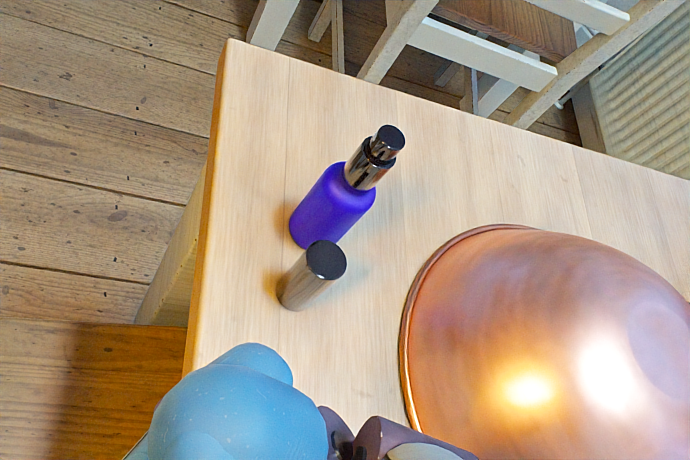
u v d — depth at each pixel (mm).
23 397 542
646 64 1555
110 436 556
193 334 330
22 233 1055
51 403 549
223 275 345
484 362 338
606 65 1681
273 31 1386
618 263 371
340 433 102
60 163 1139
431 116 479
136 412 574
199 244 370
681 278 519
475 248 403
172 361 608
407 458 84
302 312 356
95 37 1293
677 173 1410
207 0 1472
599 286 350
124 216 1144
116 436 558
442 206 441
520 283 356
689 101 1422
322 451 92
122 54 1303
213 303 336
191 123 1299
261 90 418
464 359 345
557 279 353
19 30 1225
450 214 441
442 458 83
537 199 487
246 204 373
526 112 1230
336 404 340
